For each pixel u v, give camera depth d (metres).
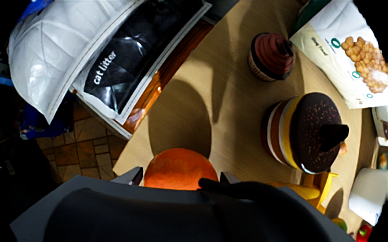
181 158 0.131
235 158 0.191
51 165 1.060
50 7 0.096
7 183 0.535
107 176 1.059
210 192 0.056
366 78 0.096
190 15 0.371
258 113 0.189
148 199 0.060
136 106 0.479
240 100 0.189
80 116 1.049
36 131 0.674
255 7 0.185
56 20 0.114
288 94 0.189
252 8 0.185
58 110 0.895
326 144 0.108
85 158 1.056
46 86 0.163
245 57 0.188
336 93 0.188
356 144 0.190
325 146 0.108
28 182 0.804
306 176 0.190
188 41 0.470
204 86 0.189
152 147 0.190
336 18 0.082
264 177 0.191
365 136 0.190
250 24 0.186
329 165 0.114
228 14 0.186
